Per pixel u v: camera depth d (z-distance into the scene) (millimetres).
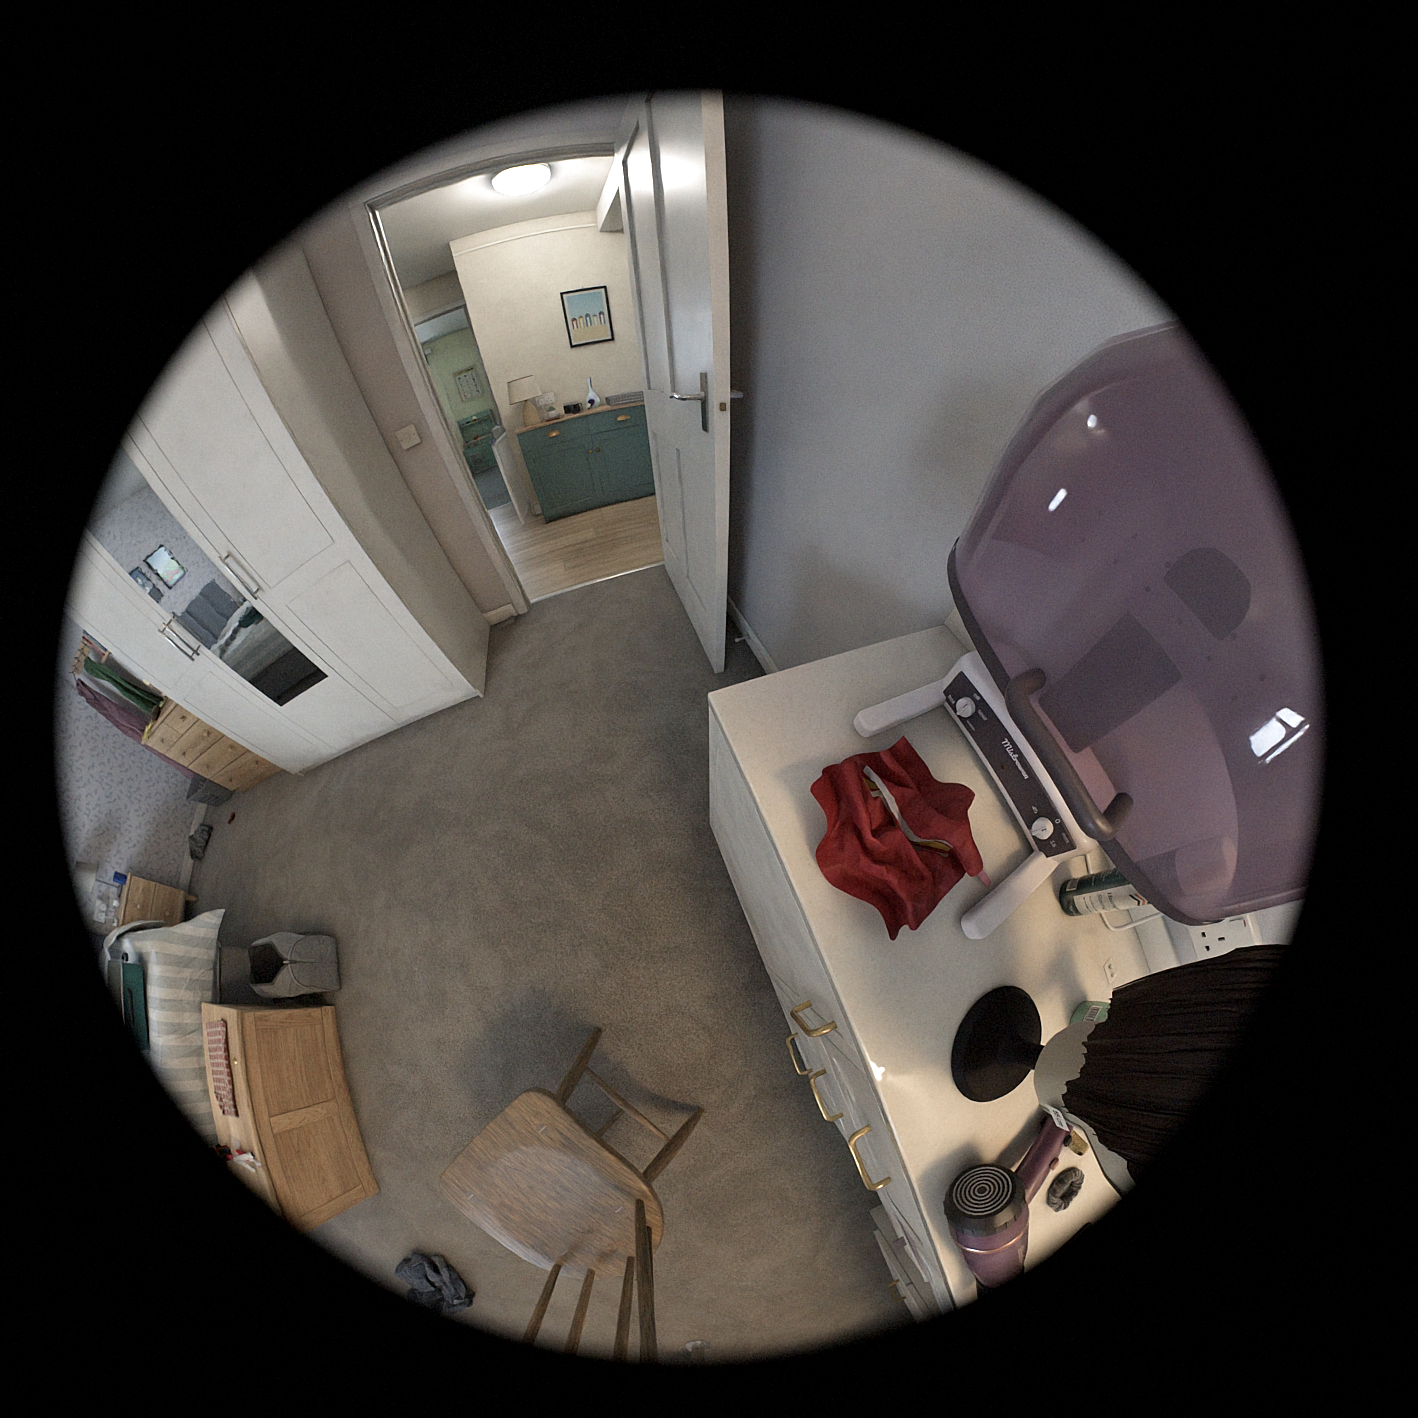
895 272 194
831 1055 329
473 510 1175
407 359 553
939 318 205
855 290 269
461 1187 228
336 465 524
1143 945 171
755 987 817
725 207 184
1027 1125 114
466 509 1165
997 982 219
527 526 2432
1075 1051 91
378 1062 598
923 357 271
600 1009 795
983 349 189
